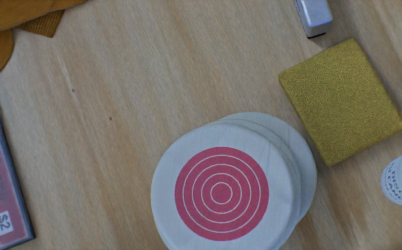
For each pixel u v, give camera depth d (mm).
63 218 461
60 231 459
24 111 483
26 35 497
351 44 450
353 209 438
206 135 404
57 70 488
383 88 441
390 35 463
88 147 471
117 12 492
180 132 465
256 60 470
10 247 457
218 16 482
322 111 442
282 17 475
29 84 488
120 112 474
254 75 468
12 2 486
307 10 434
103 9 494
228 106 465
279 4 478
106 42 488
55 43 493
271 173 394
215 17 482
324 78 447
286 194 390
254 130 404
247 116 442
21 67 492
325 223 439
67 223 460
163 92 474
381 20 466
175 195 398
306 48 468
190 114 467
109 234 455
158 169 403
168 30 484
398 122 434
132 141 468
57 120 479
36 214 464
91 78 483
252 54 472
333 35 468
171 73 476
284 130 437
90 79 483
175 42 481
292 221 404
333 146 436
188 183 398
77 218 460
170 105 471
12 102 486
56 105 481
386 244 431
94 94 480
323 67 449
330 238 436
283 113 459
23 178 472
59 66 488
